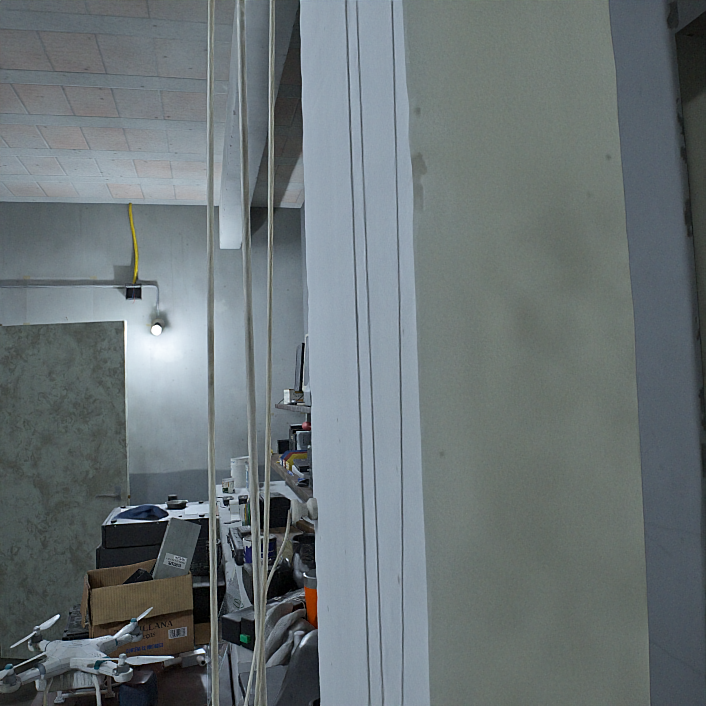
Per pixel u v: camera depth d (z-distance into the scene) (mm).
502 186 366
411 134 357
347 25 492
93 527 3856
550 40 380
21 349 3954
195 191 4056
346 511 531
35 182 3749
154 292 4250
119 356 3904
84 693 1601
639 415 1017
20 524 3891
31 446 3914
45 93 2658
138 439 4166
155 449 4186
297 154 3491
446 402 350
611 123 386
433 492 345
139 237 4251
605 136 384
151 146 3293
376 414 432
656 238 968
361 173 459
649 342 990
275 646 1353
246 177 469
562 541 360
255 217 4433
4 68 2433
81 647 1516
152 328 4086
